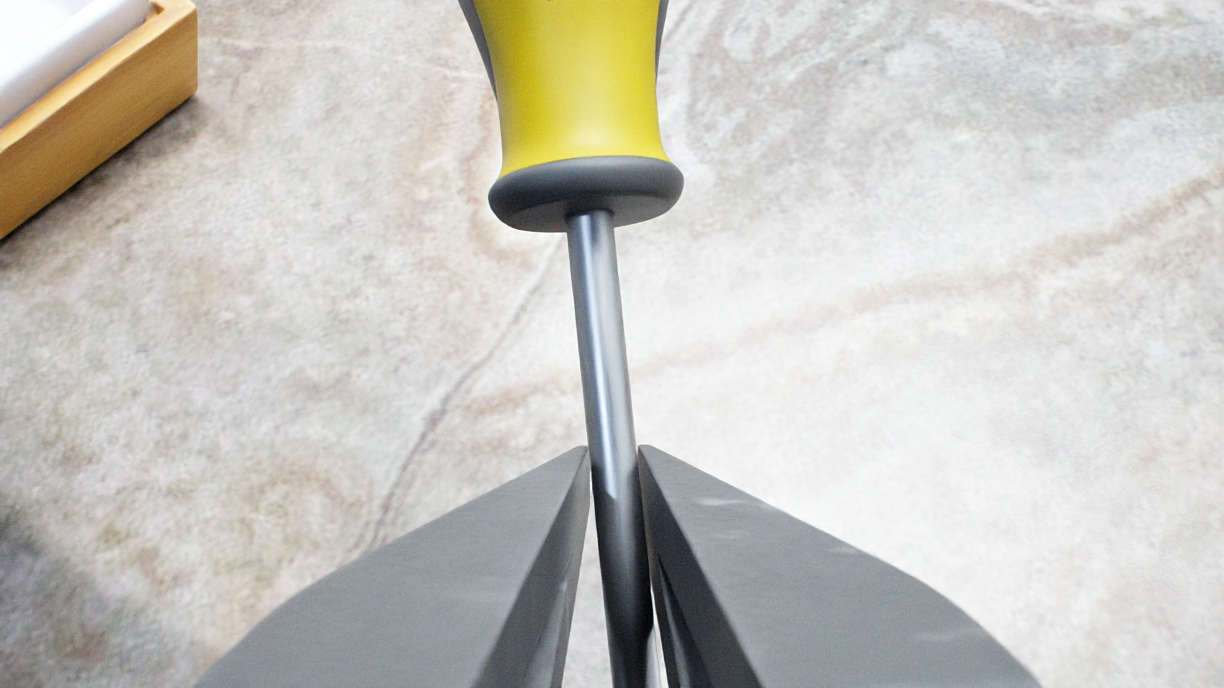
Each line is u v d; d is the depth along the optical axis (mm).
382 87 326
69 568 258
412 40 335
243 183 313
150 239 306
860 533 244
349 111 323
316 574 252
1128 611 230
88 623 251
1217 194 280
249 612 248
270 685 72
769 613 85
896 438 255
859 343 268
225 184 313
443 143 313
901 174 292
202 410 276
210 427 274
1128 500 242
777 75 314
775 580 92
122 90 300
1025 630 230
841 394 262
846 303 274
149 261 302
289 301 291
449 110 319
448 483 260
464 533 105
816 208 289
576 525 132
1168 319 263
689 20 328
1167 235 275
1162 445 248
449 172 307
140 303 295
